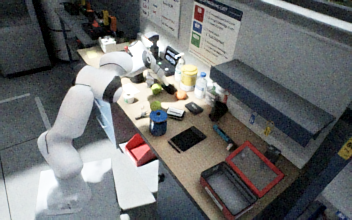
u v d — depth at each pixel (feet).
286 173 3.684
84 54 6.154
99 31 6.908
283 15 3.402
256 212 3.136
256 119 4.346
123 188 6.342
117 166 6.878
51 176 4.008
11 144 7.165
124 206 5.951
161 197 4.879
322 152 3.607
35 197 5.930
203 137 4.120
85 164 4.258
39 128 7.777
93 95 2.900
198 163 3.702
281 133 4.001
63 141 3.028
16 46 9.152
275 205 4.584
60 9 8.711
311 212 3.338
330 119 3.098
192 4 4.767
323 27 3.016
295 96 3.461
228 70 3.899
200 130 4.288
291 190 4.388
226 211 2.957
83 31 7.307
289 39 3.328
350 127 3.148
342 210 2.180
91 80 2.892
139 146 6.843
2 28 8.499
